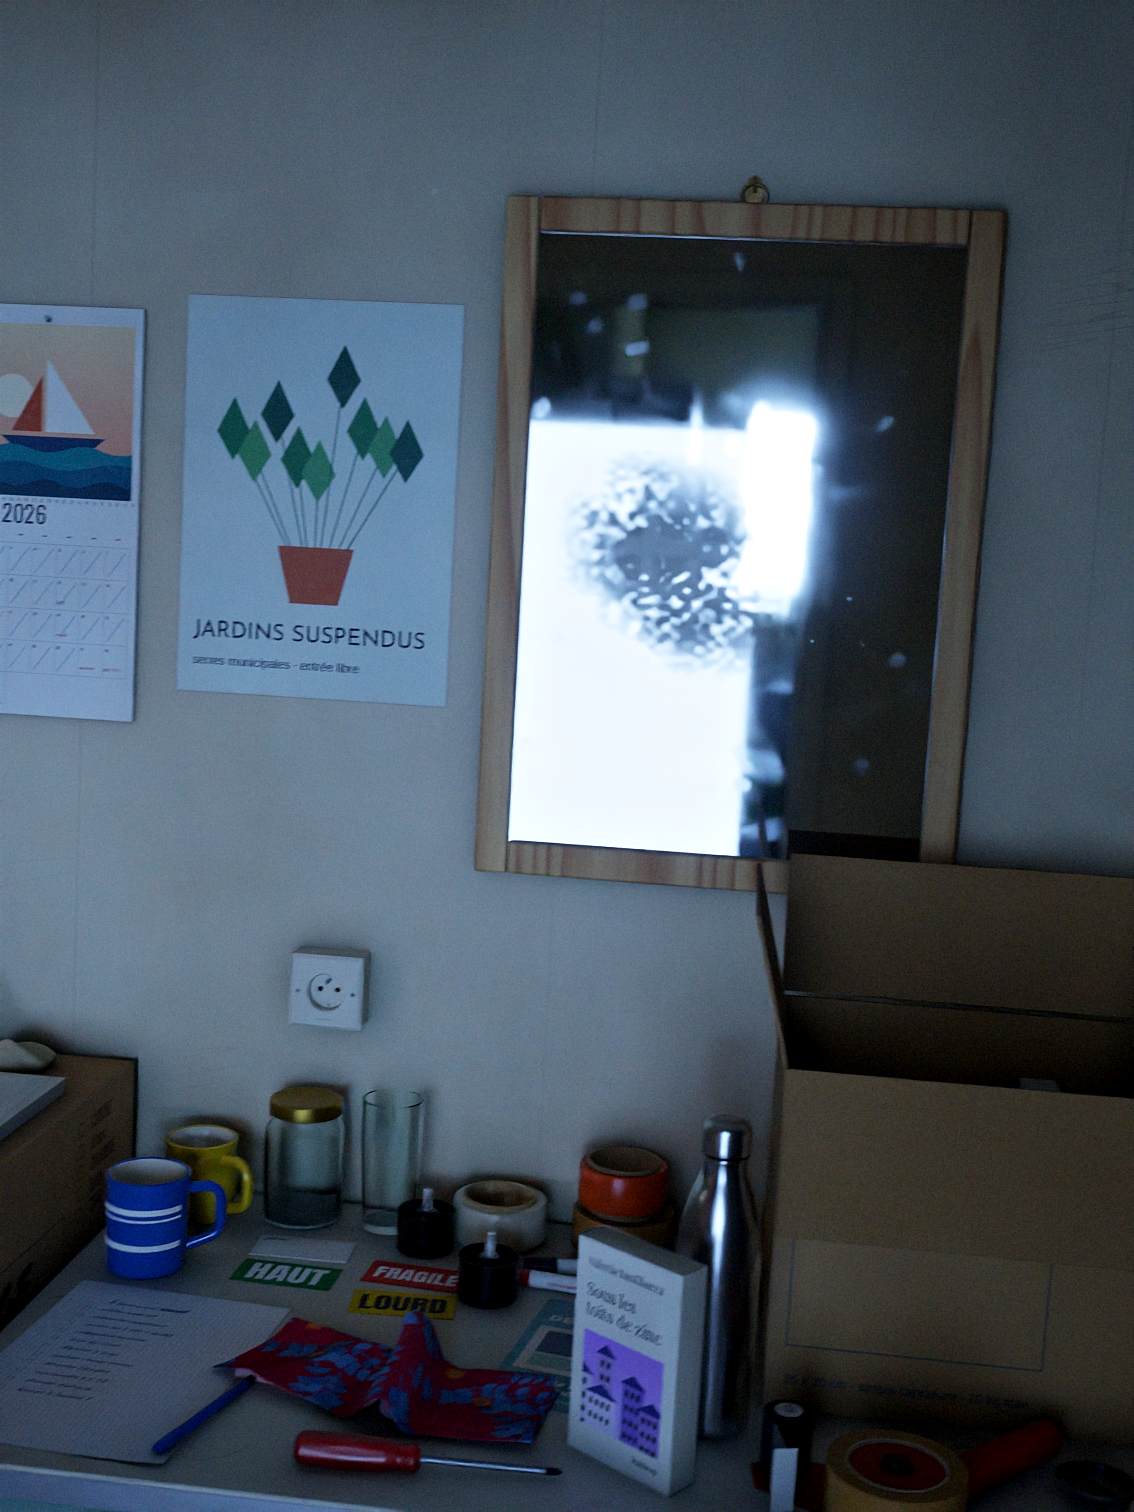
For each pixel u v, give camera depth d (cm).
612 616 180.0
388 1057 189.2
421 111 178.2
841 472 175.7
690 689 179.9
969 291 171.4
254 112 180.2
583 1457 138.8
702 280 175.2
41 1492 132.8
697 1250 140.9
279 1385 145.7
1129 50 169.6
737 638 178.8
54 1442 136.6
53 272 184.4
